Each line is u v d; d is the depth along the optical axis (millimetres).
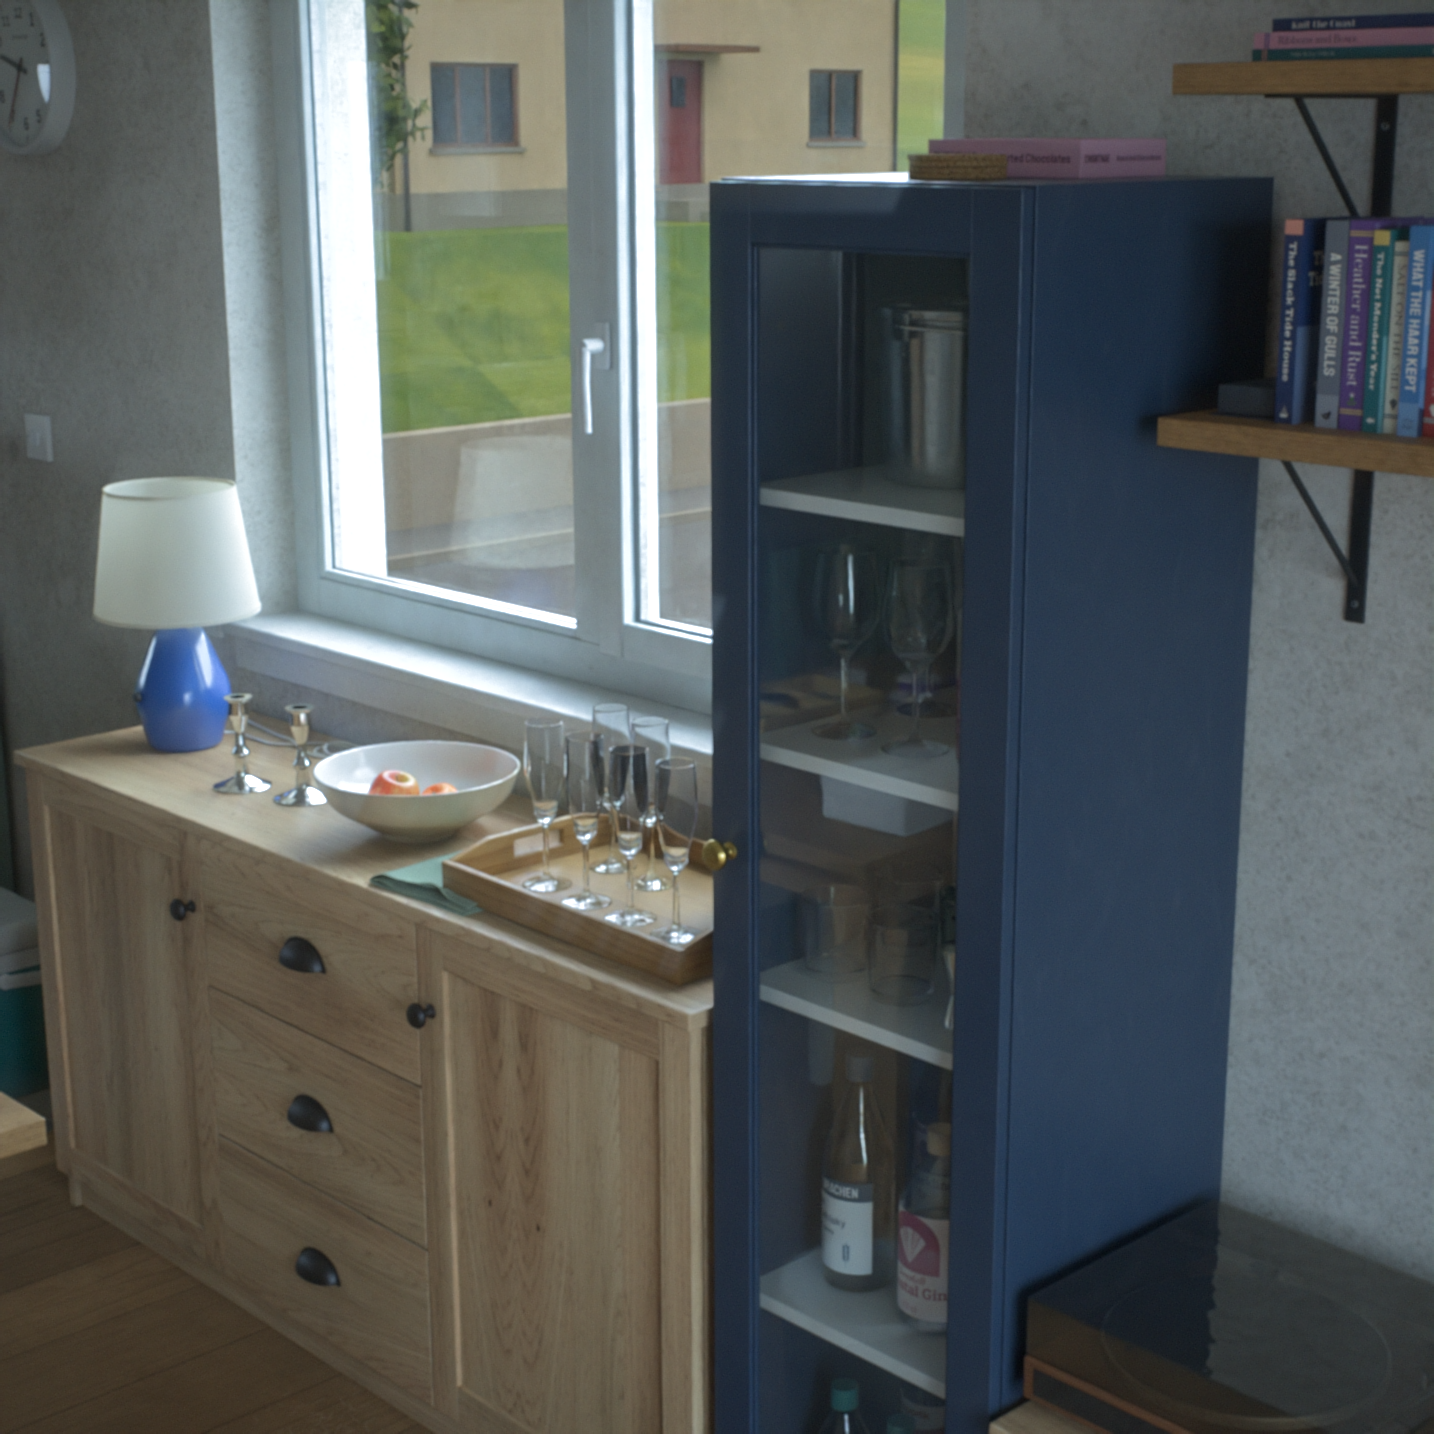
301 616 4059
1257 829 2583
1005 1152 2383
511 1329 3064
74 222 4223
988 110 2681
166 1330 3574
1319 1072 2579
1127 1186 2546
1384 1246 2556
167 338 4060
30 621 4615
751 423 2452
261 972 3356
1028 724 2282
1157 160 2439
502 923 2960
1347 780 2488
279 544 4061
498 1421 3110
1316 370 2234
